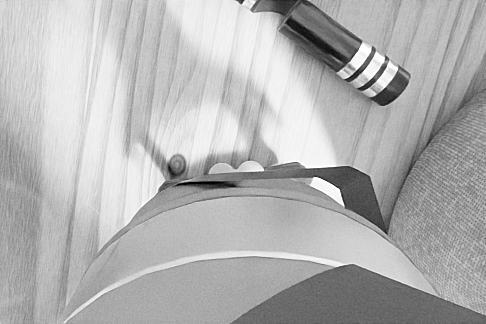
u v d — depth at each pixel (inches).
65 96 6.96
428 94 6.93
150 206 4.70
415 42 6.77
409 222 6.23
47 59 6.85
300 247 2.28
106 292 2.33
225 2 6.67
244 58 6.83
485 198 5.07
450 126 6.51
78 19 6.72
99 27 6.75
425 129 7.04
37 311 7.72
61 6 6.69
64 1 6.67
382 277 1.97
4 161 7.18
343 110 6.99
